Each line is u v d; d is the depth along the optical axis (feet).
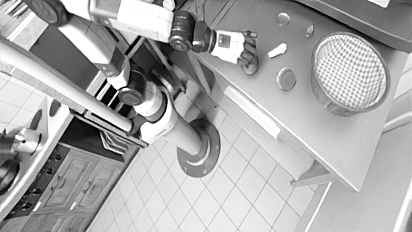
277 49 1.941
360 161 1.305
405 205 1.193
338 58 1.692
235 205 4.030
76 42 1.304
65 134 3.366
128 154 5.147
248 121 3.953
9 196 2.678
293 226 3.438
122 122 2.432
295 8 2.199
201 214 4.204
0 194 2.722
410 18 1.358
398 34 1.341
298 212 3.509
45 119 3.218
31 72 1.245
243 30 2.346
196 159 4.344
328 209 2.472
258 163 4.229
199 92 5.681
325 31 1.911
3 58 1.079
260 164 4.203
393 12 1.437
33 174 2.744
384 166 1.630
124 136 4.477
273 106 1.792
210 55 2.366
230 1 2.686
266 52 2.080
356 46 1.486
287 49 1.997
